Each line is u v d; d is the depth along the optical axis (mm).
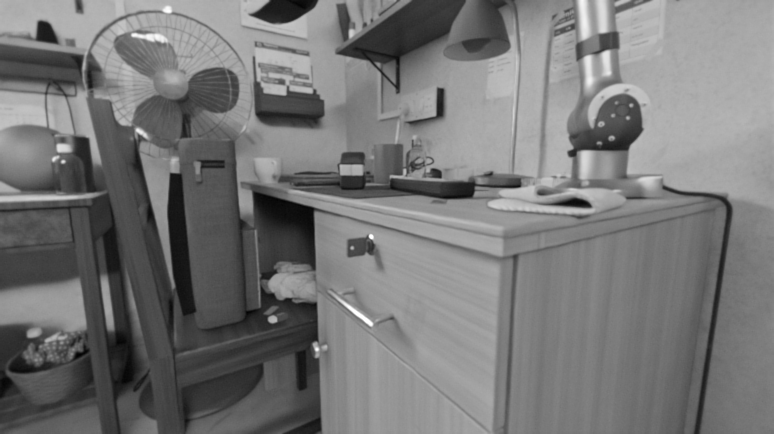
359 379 467
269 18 613
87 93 907
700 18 541
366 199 423
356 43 1091
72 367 896
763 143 495
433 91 1040
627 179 418
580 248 302
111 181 530
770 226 495
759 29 489
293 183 744
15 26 1011
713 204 480
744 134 510
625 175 431
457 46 729
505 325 258
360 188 590
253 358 694
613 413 391
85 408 1094
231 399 1100
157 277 899
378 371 418
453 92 1016
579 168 447
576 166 453
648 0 595
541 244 250
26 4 1018
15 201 751
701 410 492
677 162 580
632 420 429
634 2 613
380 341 414
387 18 910
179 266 683
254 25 1359
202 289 681
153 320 582
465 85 973
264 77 1372
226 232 689
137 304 566
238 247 712
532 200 321
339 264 493
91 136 1135
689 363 543
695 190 563
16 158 881
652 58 598
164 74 920
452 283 290
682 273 469
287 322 731
